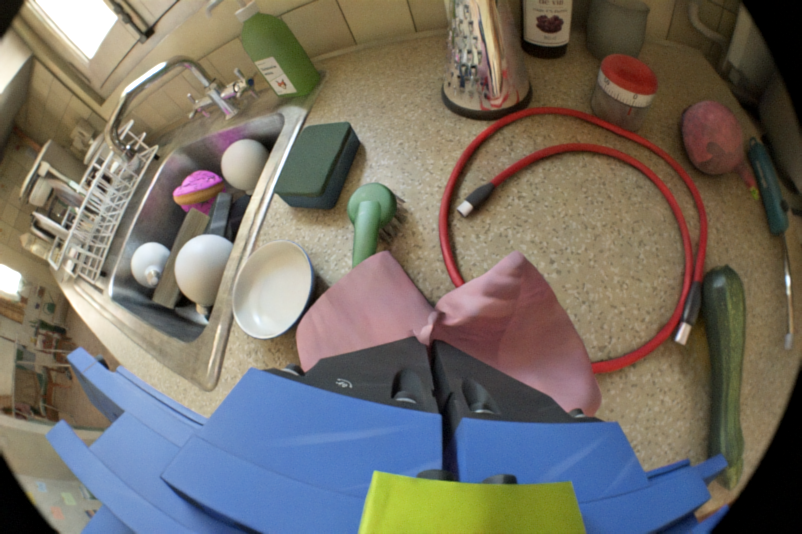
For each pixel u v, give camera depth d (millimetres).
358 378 63
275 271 254
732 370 79
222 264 302
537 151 217
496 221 213
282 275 249
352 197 222
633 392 128
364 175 277
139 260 414
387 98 321
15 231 652
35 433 538
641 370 132
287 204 297
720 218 137
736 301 88
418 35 371
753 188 99
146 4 312
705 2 115
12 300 1558
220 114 484
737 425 59
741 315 83
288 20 367
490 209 219
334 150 261
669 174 171
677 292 139
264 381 50
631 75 157
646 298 149
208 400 228
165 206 521
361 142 300
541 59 275
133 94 261
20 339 1705
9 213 604
